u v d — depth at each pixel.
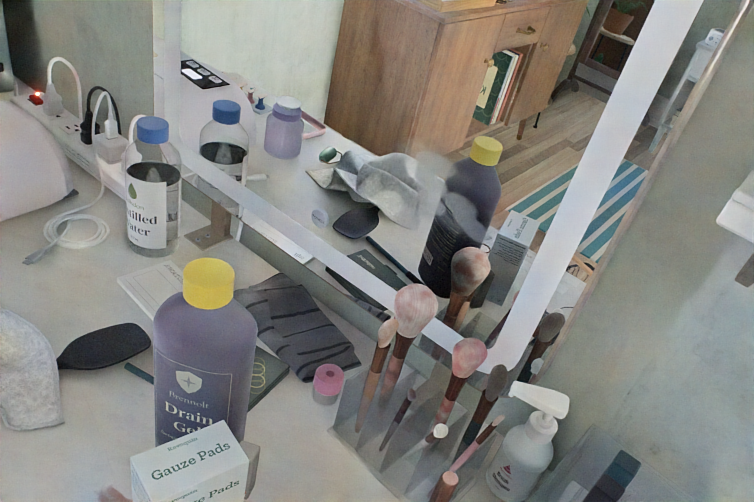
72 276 0.741
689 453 0.610
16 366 0.617
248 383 0.536
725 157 0.486
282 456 0.625
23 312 0.683
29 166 0.785
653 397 0.608
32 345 0.634
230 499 0.509
